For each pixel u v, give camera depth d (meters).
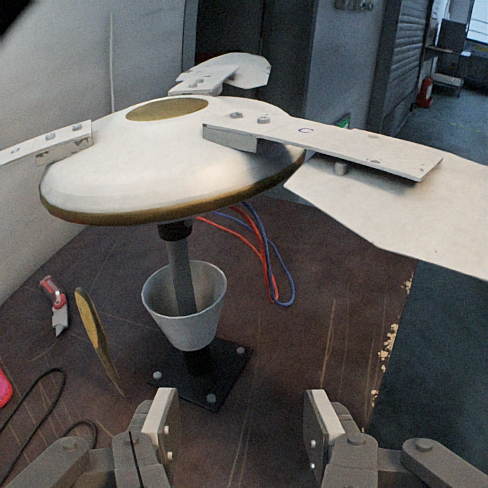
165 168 0.235
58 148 0.232
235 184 0.260
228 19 1.463
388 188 0.237
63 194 0.224
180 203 0.240
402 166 0.232
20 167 0.496
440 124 4.575
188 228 0.371
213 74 0.409
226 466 0.422
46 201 0.231
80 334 0.516
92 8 0.475
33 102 0.462
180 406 0.468
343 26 1.830
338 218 0.224
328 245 0.762
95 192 0.221
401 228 0.222
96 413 0.431
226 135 0.258
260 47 1.578
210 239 0.730
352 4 1.707
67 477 0.074
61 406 0.423
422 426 1.503
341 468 0.091
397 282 0.708
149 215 0.234
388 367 1.696
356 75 2.385
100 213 0.224
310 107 1.843
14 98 0.413
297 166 0.312
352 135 0.263
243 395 0.497
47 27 0.399
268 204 0.849
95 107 0.631
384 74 2.806
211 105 0.301
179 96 0.326
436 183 0.240
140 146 0.250
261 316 0.603
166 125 0.262
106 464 0.089
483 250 0.214
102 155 0.241
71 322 0.529
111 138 0.255
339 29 1.795
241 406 0.485
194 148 0.256
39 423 0.390
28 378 0.436
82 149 0.248
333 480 0.086
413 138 3.956
